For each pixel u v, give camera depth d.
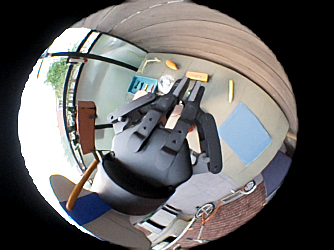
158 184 0.058
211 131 0.065
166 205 1.331
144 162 0.067
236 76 0.247
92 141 0.653
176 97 0.086
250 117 0.238
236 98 0.276
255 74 0.167
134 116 0.096
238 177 0.265
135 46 0.511
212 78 0.326
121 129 0.087
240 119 0.274
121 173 0.054
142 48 0.550
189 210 0.984
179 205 1.122
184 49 0.370
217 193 0.730
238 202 0.386
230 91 0.276
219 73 0.298
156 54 0.486
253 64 0.123
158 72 0.497
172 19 0.106
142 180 0.058
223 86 0.302
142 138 0.065
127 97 0.706
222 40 0.128
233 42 0.097
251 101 0.227
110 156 0.076
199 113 0.076
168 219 0.825
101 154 0.901
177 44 0.335
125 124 0.088
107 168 0.051
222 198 0.659
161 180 0.060
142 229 0.841
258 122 0.210
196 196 0.926
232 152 0.305
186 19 0.089
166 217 0.885
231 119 0.300
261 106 0.193
